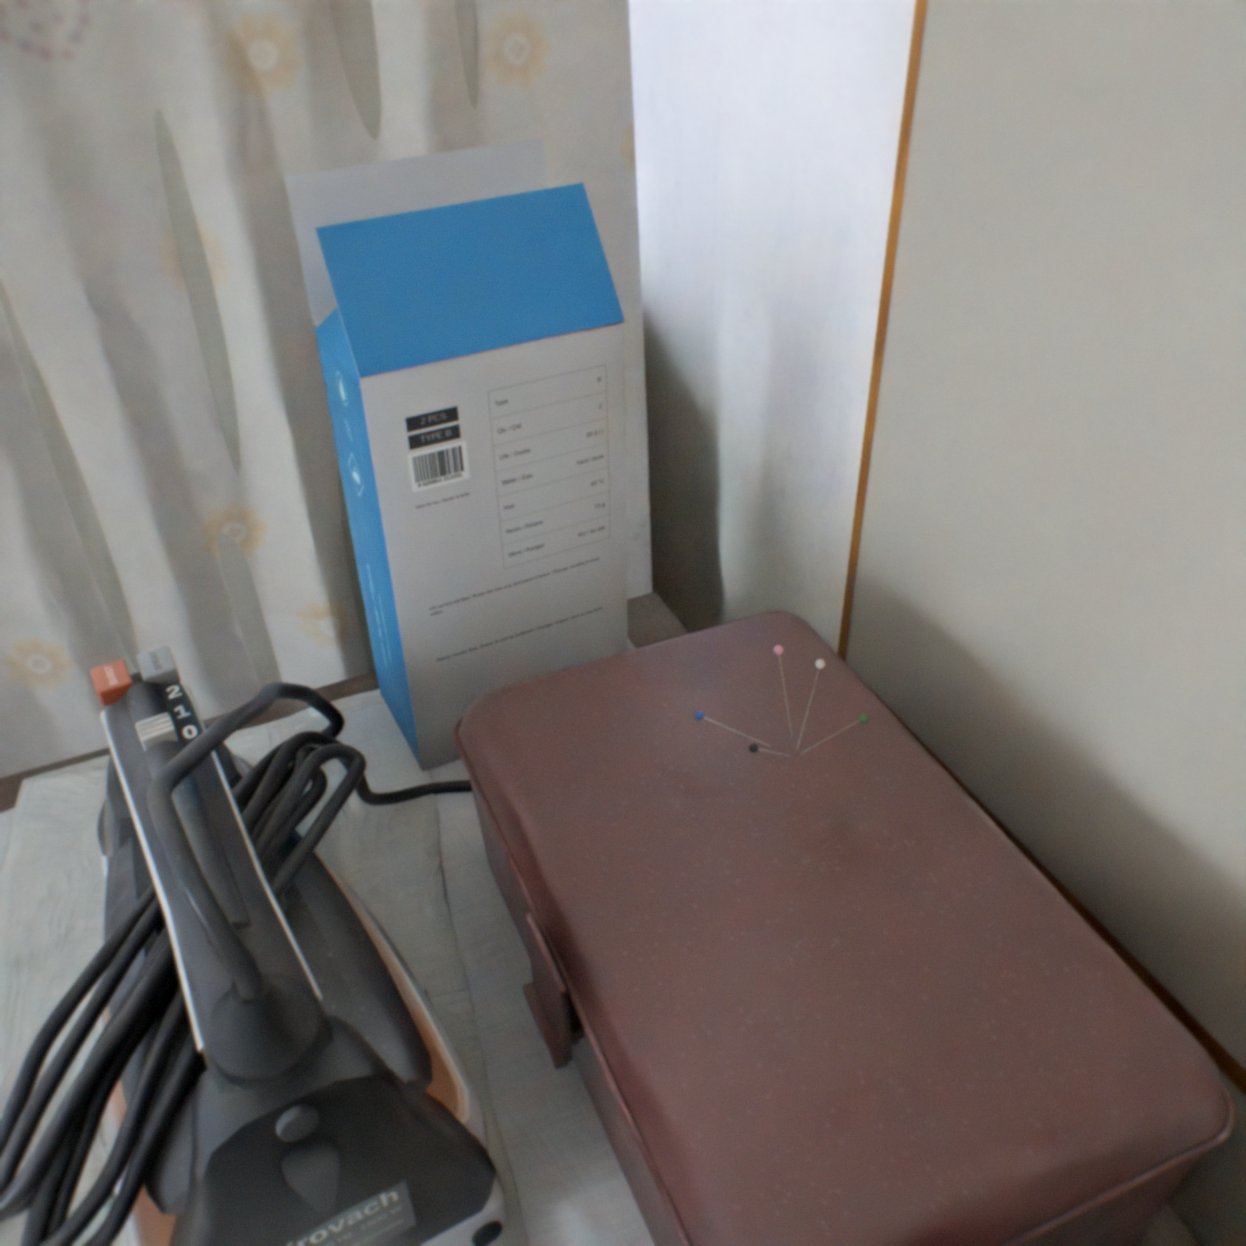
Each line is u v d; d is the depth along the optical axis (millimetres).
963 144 487
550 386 542
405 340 503
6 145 561
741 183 728
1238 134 371
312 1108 332
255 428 682
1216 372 402
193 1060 392
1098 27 409
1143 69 397
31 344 615
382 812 610
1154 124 399
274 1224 354
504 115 656
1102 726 503
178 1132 383
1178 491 431
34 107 558
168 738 420
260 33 582
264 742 648
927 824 454
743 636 553
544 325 527
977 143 479
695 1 720
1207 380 406
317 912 454
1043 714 538
